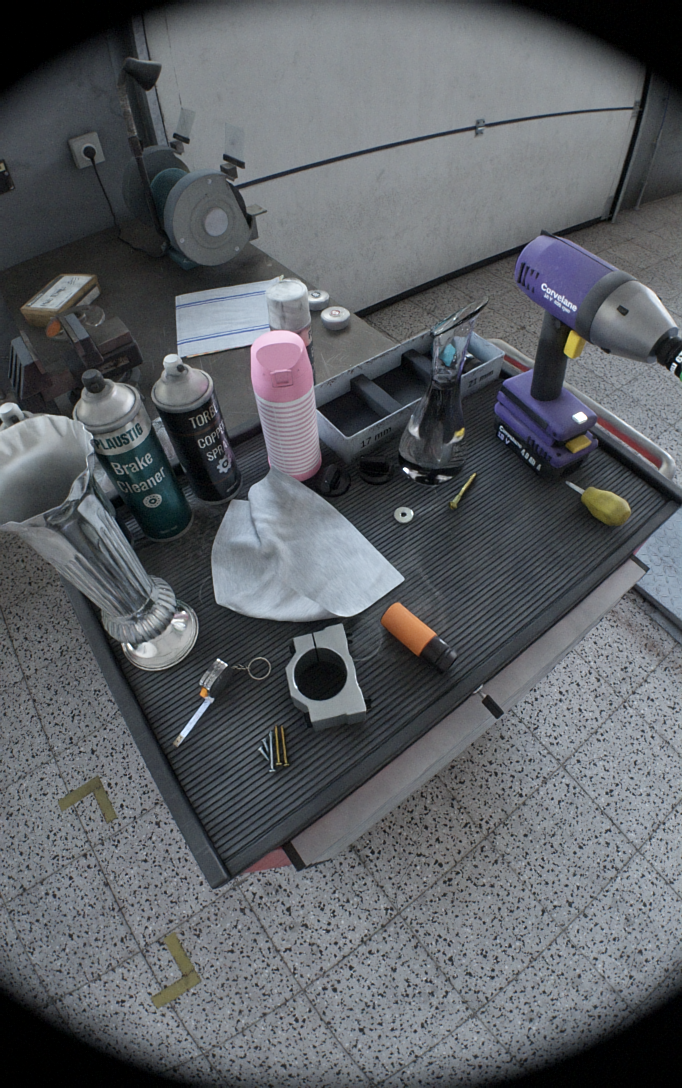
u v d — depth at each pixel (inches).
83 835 50.00
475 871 47.45
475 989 41.43
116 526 15.23
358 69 63.90
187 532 24.27
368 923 45.22
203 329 42.46
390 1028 39.84
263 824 17.07
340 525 24.06
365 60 63.34
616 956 41.90
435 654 19.19
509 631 20.88
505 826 49.70
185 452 21.97
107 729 56.53
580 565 22.56
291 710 19.34
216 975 42.73
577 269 18.51
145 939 44.46
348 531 23.85
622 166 114.51
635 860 46.87
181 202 40.35
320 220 79.17
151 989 41.82
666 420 82.44
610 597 24.94
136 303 45.92
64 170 54.53
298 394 21.19
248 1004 41.27
